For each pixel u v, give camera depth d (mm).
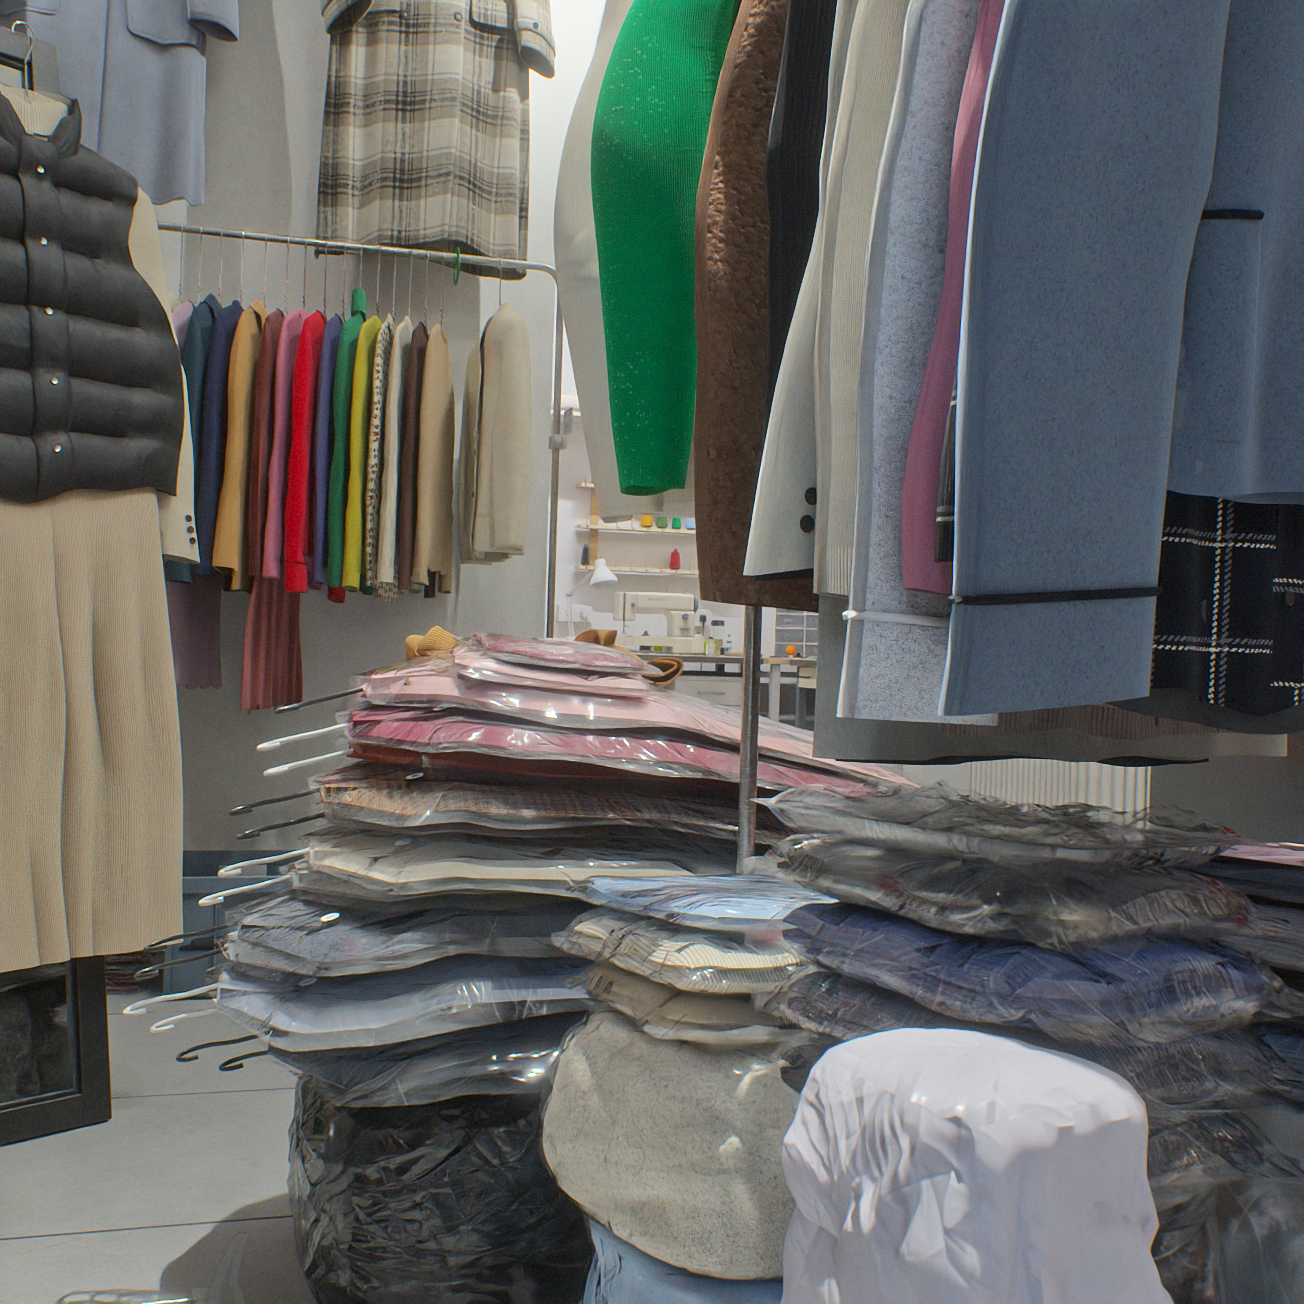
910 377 970
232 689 3847
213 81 3826
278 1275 1873
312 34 3893
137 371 2574
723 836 1690
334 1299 1703
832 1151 747
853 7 1094
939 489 915
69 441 2455
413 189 3752
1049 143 869
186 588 3429
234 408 3284
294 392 3313
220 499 3275
